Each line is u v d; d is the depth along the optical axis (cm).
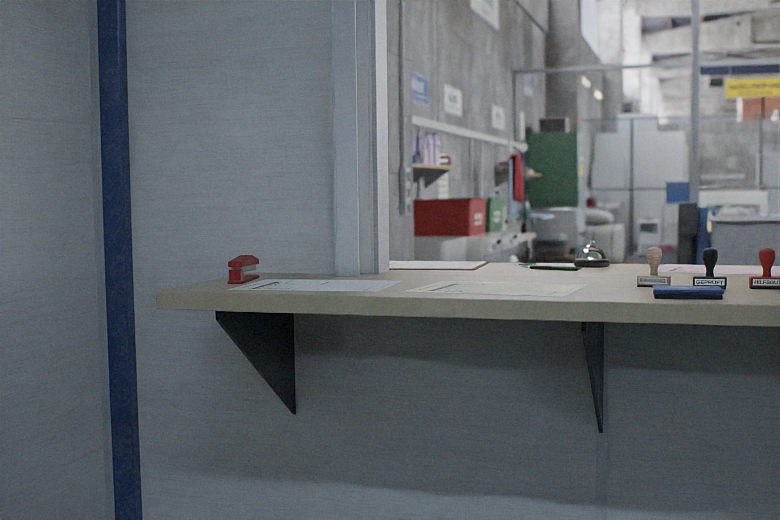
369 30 206.5
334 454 216.7
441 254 536.1
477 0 883.3
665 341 192.4
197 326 225.0
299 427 218.9
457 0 810.0
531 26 1187.6
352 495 216.1
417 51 693.0
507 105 1035.3
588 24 1965.0
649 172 1916.0
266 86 214.9
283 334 211.8
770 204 1555.4
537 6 1210.8
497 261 639.3
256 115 216.2
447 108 777.0
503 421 204.0
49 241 208.0
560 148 1130.3
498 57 984.8
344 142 201.1
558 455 200.9
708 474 191.7
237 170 218.7
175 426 229.0
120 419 230.1
